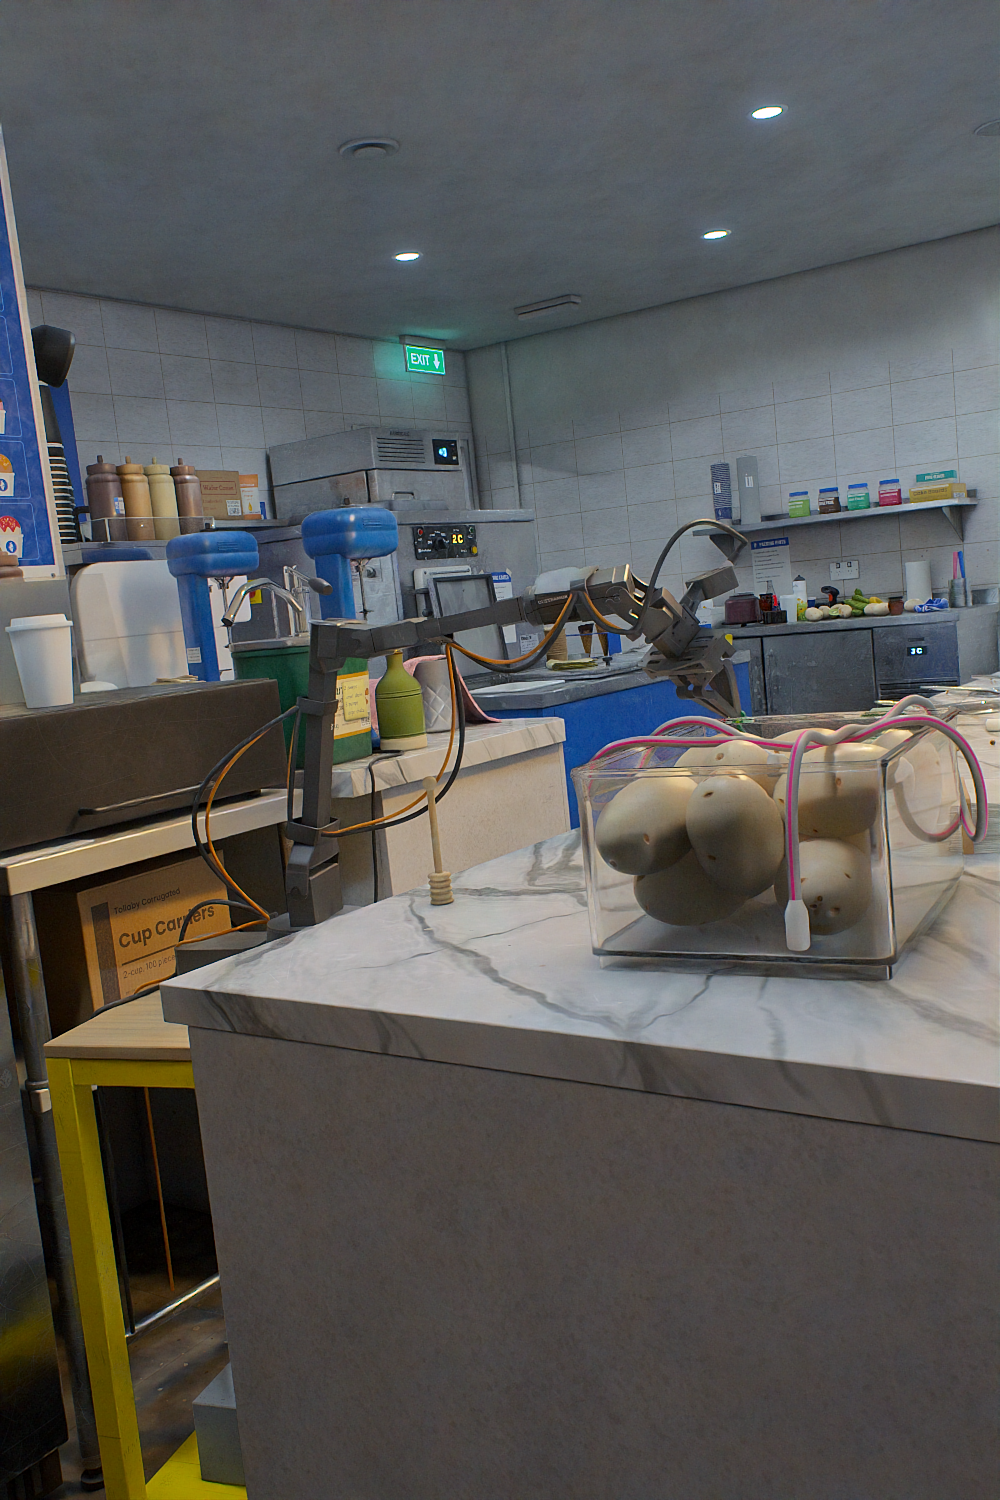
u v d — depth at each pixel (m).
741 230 5.835
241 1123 0.979
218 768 1.601
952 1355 0.695
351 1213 0.929
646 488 7.446
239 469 6.506
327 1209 0.942
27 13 3.178
